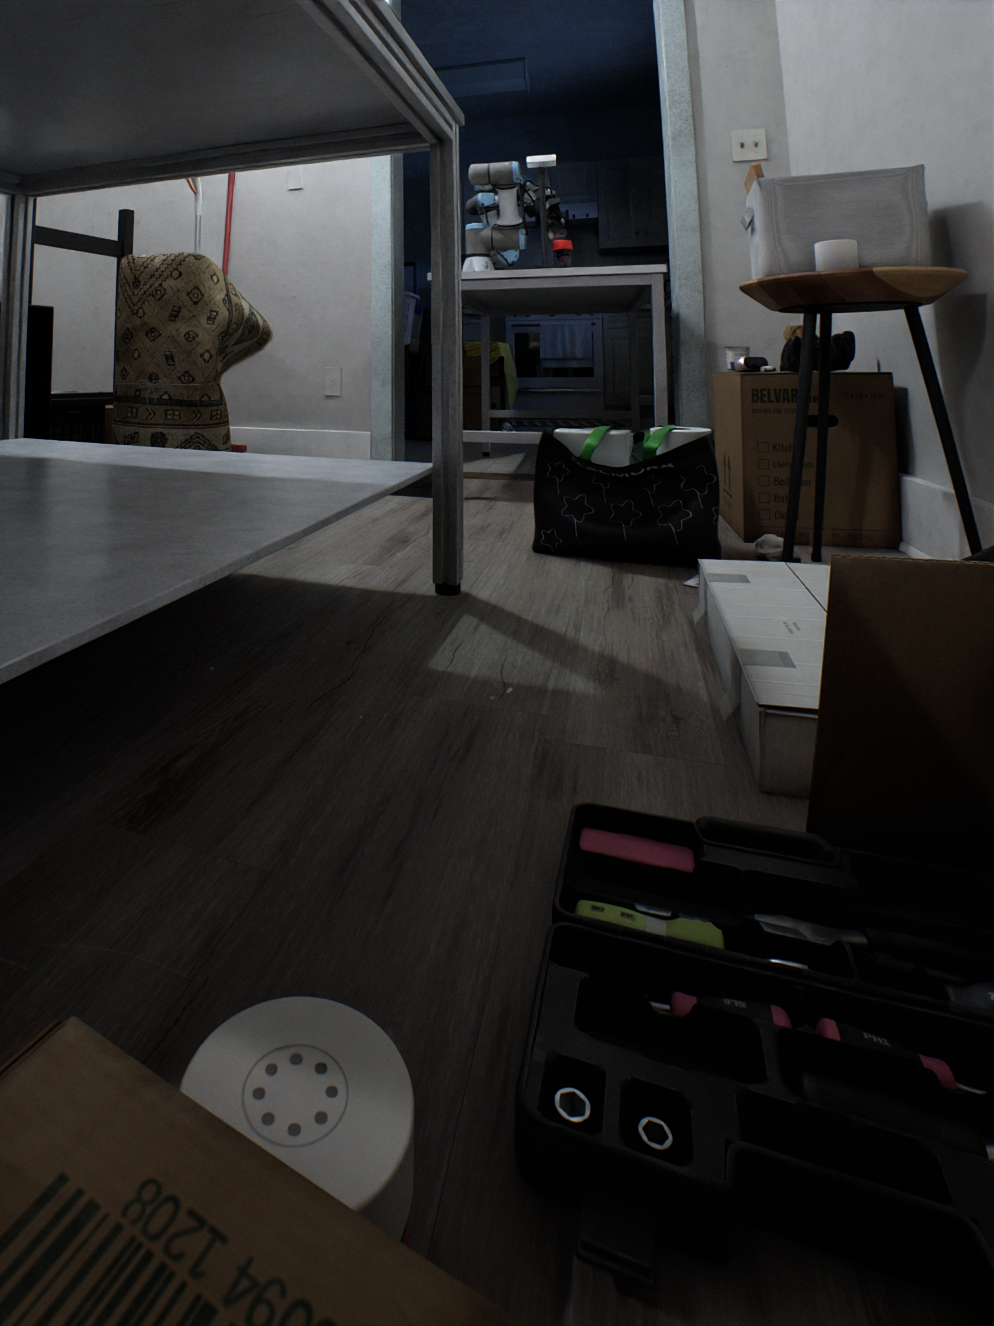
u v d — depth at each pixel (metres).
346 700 0.865
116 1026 0.408
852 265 1.213
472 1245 0.295
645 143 6.239
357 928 0.492
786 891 0.481
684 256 2.477
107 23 0.976
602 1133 0.313
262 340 2.454
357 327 2.873
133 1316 0.174
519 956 0.463
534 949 0.469
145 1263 0.187
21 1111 0.230
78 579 0.591
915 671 0.503
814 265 1.311
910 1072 0.339
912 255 1.243
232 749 0.745
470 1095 0.366
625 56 5.262
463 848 0.581
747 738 0.707
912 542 1.456
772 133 2.429
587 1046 0.359
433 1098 0.364
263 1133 0.254
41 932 0.481
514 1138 0.342
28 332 2.109
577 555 1.535
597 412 3.198
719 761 0.703
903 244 1.250
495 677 0.928
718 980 0.407
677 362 2.499
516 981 0.442
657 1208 0.292
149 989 0.436
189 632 1.092
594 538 1.492
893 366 1.604
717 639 0.935
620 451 1.533
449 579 1.281
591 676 0.923
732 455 1.744
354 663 0.979
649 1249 0.271
